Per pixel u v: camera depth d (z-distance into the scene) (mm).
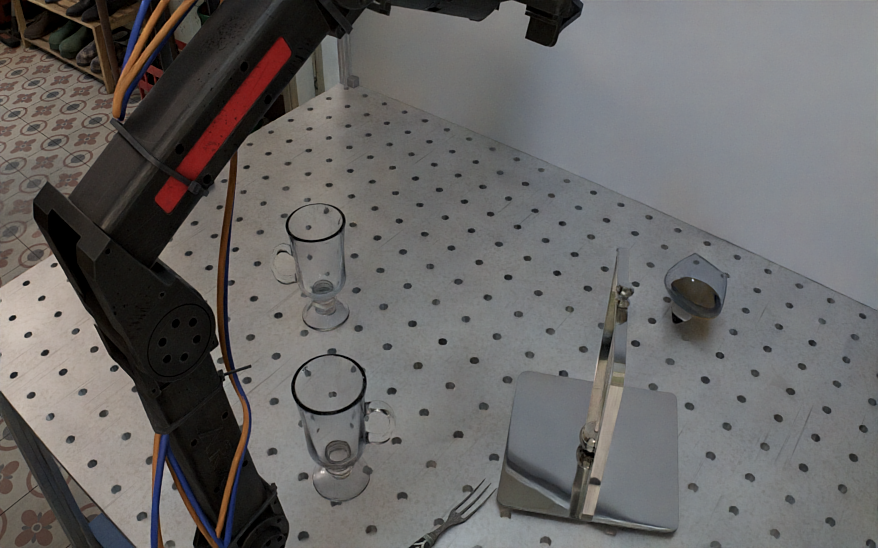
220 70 432
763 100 1003
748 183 1078
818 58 925
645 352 973
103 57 3070
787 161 1022
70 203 418
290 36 458
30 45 3597
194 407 519
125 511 787
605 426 695
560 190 1246
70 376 932
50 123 2988
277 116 2932
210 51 442
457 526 785
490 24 1244
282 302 1042
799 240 1065
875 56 874
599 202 1221
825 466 831
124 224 416
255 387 926
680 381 935
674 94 1090
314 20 468
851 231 1003
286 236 1151
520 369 952
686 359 963
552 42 584
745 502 800
